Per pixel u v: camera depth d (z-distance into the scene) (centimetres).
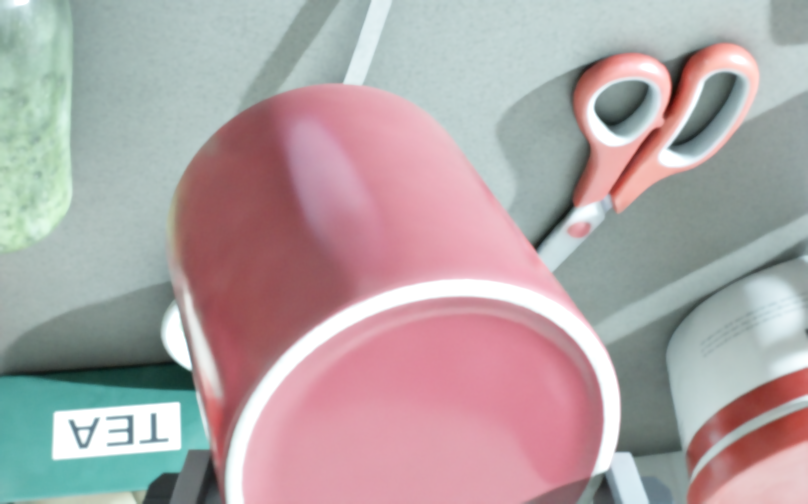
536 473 26.4
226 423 24.0
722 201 60.9
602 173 56.2
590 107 52.6
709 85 54.1
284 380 23.5
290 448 24.5
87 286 60.0
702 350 66.8
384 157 27.9
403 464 25.4
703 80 52.0
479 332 24.4
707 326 66.9
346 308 23.2
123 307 61.7
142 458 62.7
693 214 61.5
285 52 49.4
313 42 49.2
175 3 46.7
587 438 26.3
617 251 63.2
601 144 54.6
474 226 25.8
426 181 27.1
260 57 49.5
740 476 62.0
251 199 27.8
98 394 64.6
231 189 28.7
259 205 27.4
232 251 26.9
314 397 24.1
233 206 28.1
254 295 25.2
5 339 62.7
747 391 63.3
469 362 24.6
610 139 54.6
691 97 52.8
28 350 63.7
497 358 24.8
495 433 25.6
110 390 64.8
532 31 50.2
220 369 25.1
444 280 23.4
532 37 50.5
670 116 53.9
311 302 23.7
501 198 58.6
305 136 29.0
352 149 28.2
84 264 58.6
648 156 55.7
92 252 58.0
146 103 50.7
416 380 24.5
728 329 65.7
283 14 47.8
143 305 61.8
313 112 30.0
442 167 28.3
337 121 29.5
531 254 26.4
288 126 29.6
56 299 60.5
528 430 25.8
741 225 62.7
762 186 60.4
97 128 51.5
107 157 53.0
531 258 26.0
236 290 25.9
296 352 23.3
